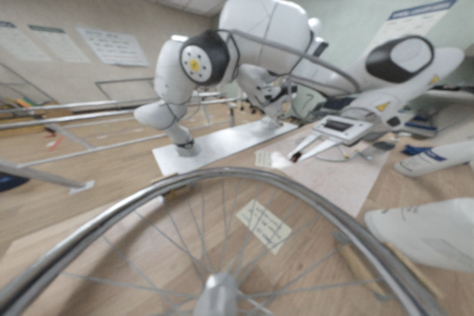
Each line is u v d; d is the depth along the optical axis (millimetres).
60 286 185
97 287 185
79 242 186
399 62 192
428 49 181
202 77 242
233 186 354
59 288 184
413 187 362
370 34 1508
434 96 844
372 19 1440
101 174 1321
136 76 3240
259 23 190
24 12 1953
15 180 1150
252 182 368
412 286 133
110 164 1463
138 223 264
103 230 202
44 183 1204
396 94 220
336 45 1780
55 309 168
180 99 372
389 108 229
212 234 248
